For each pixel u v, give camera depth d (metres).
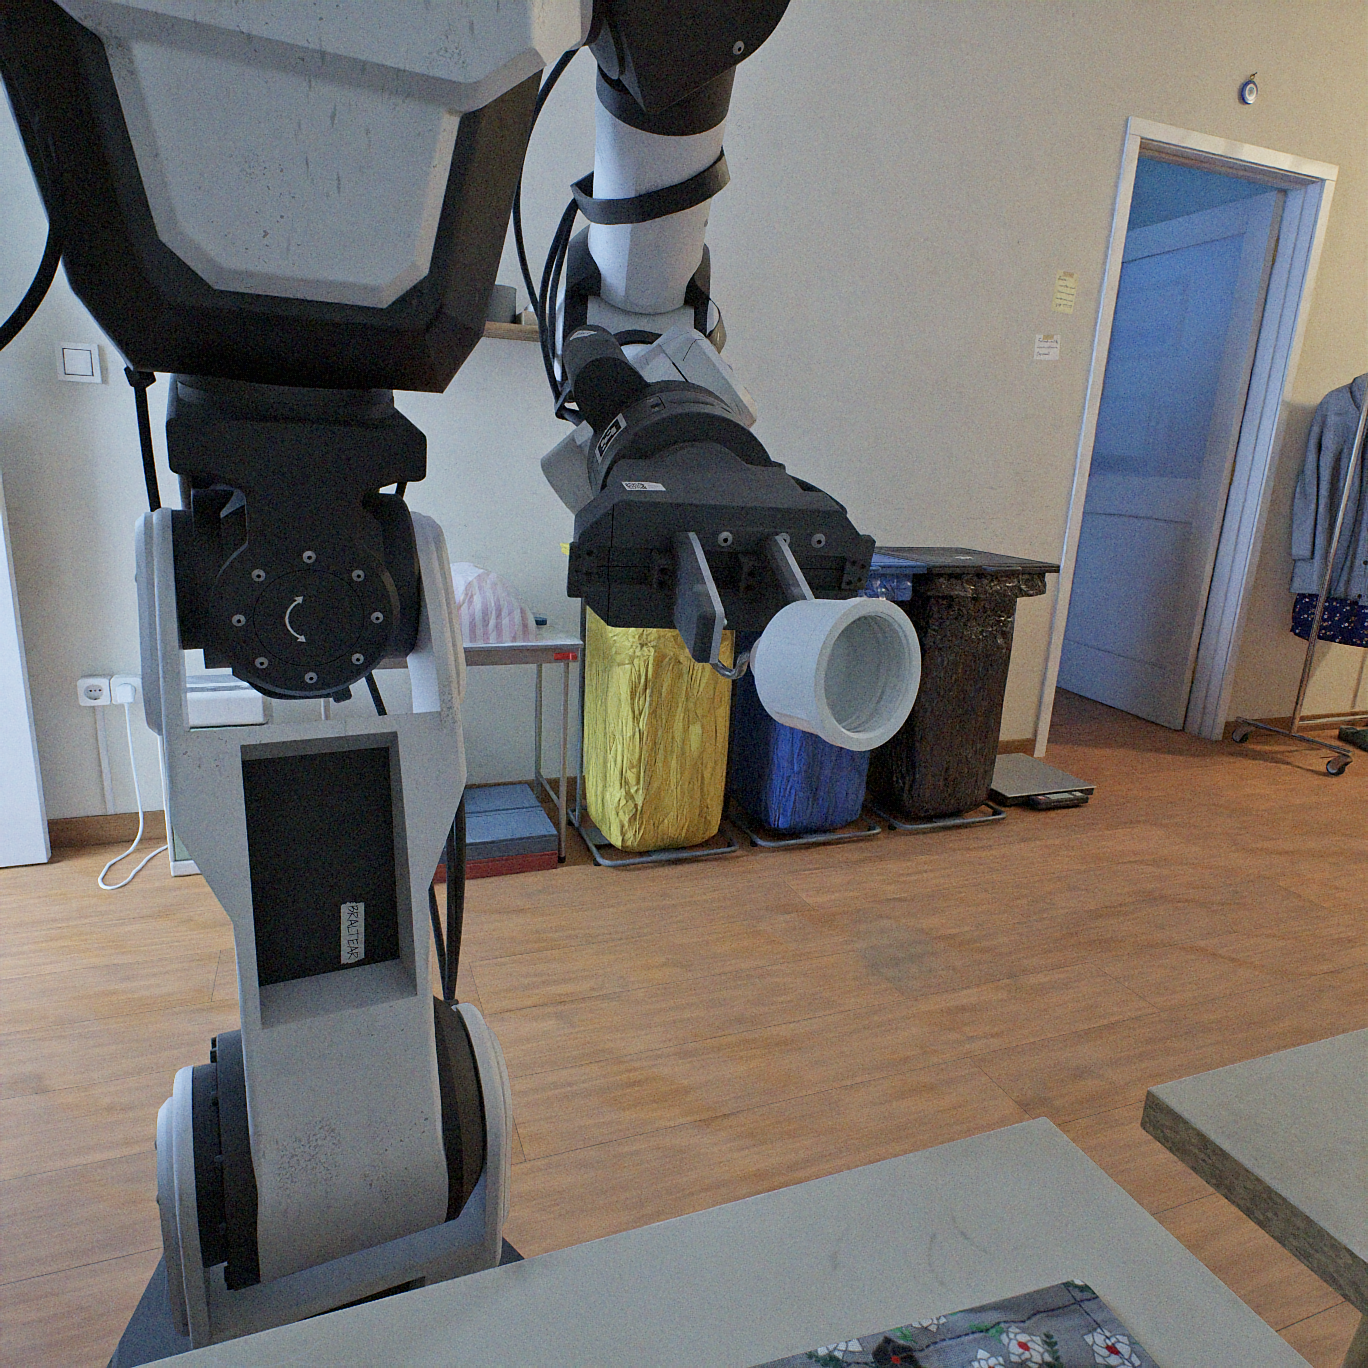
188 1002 1.696
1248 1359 0.302
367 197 0.427
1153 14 2.832
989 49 2.666
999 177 2.778
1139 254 3.958
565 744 2.265
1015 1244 0.343
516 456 2.464
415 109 0.421
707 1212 0.350
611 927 2.038
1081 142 2.851
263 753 0.518
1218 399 3.599
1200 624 3.744
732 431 0.420
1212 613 3.707
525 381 2.424
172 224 0.401
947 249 2.775
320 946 0.557
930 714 2.585
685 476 0.388
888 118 2.607
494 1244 0.594
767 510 0.358
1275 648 3.755
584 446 0.503
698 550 0.342
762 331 2.627
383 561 0.552
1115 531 4.150
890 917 2.146
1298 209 3.303
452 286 0.472
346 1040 0.515
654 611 0.372
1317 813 2.969
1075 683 4.401
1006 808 2.876
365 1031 0.519
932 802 2.663
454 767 0.541
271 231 0.416
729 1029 1.696
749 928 2.064
